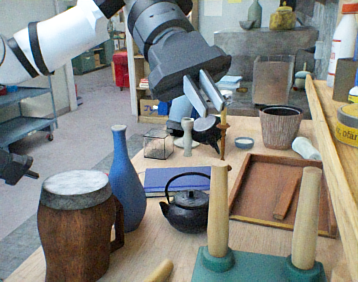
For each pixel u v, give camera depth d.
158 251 0.686
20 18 3.987
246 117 1.539
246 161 1.009
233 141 1.257
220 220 0.571
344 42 0.729
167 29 0.500
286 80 1.557
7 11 3.805
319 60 1.870
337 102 0.654
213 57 0.475
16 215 2.455
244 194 0.876
